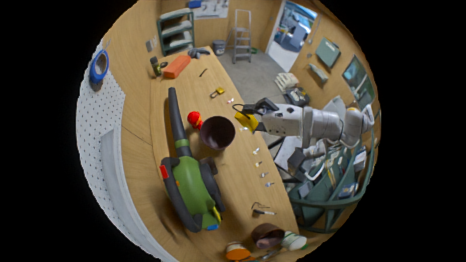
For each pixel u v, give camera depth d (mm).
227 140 605
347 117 152
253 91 1990
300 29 2817
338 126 166
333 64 1029
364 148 338
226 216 441
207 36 2025
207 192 302
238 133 647
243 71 2213
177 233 289
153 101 679
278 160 754
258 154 606
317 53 1194
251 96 1932
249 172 559
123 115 317
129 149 311
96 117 120
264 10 1547
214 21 1689
